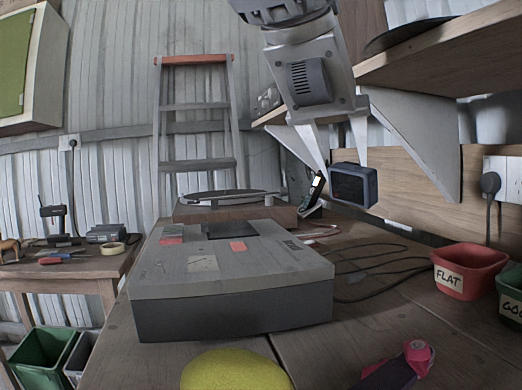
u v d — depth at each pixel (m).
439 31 0.236
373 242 0.713
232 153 1.595
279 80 0.281
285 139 1.116
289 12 0.210
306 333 0.352
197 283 0.317
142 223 1.567
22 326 1.390
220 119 1.562
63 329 1.328
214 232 0.597
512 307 0.253
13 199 1.367
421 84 0.428
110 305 0.974
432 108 0.498
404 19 0.733
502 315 0.272
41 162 1.410
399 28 0.264
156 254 0.415
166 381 0.262
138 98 1.468
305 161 1.141
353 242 0.728
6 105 0.936
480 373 0.208
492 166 0.420
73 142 1.301
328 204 1.398
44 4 0.922
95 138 1.379
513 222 0.403
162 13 1.426
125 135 1.410
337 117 0.916
